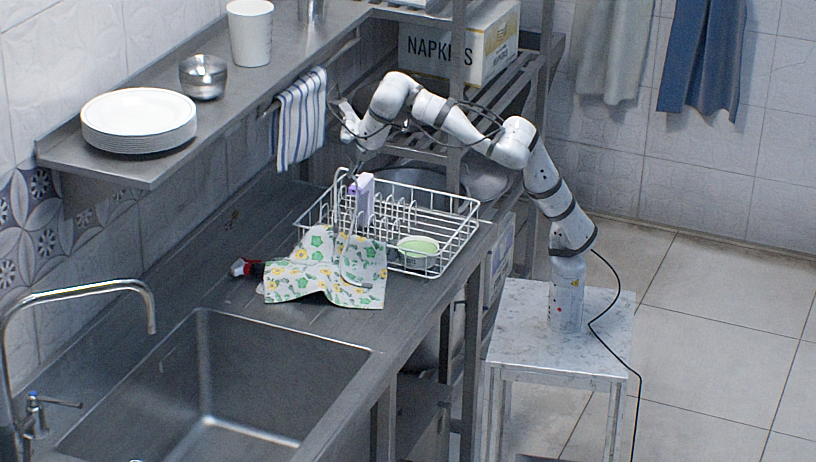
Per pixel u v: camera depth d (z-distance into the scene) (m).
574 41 5.860
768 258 5.865
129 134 3.127
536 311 3.964
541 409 4.938
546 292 4.051
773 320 5.461
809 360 5.233
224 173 4.041
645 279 5.700
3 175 3.083
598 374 3.710
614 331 3.885
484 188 4.961
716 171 5.882
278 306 3.782
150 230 3.719
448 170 4.262
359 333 3.680
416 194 4.832
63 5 3.159
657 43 5.734
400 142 4.327
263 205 4.252
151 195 3.687
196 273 3.918
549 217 3.631
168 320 3.713
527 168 3.538
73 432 3.316
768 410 4.962
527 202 6.237
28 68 3.087
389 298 3.829
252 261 3.949
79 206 3.287
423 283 3.899
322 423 3.349
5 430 2.588
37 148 3.152
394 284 3.891
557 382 3.745
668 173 5.968
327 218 4.201
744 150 5.795
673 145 5.903
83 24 3.245
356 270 3.921
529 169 3.533
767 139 5.737
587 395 5.015
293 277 3.802
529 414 4.912
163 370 3.642
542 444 4.770
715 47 5.559
